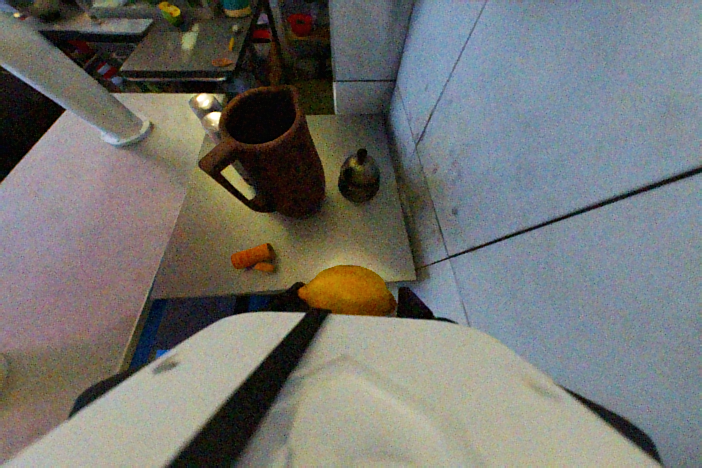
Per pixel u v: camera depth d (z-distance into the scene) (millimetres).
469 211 203
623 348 96
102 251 330
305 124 192
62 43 1183
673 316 81
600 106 99
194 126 462
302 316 53
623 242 94
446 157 240
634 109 88
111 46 785
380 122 444
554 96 119
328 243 317
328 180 371
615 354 99
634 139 88
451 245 241
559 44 115
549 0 118
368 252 312
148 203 371
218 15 819
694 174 75
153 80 640
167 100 499
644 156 86
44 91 325
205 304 655
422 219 321
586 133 105
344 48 352
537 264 136
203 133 453
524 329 149
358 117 449
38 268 315
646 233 86
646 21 83
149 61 662
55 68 312
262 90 198
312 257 306
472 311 209
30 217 353
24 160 407
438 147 257
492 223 174
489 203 176
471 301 209
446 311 264
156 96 505
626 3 88
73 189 380
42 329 280
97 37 760
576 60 107
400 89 386
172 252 304
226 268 296
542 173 129
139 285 308
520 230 148
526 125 137
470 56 188
